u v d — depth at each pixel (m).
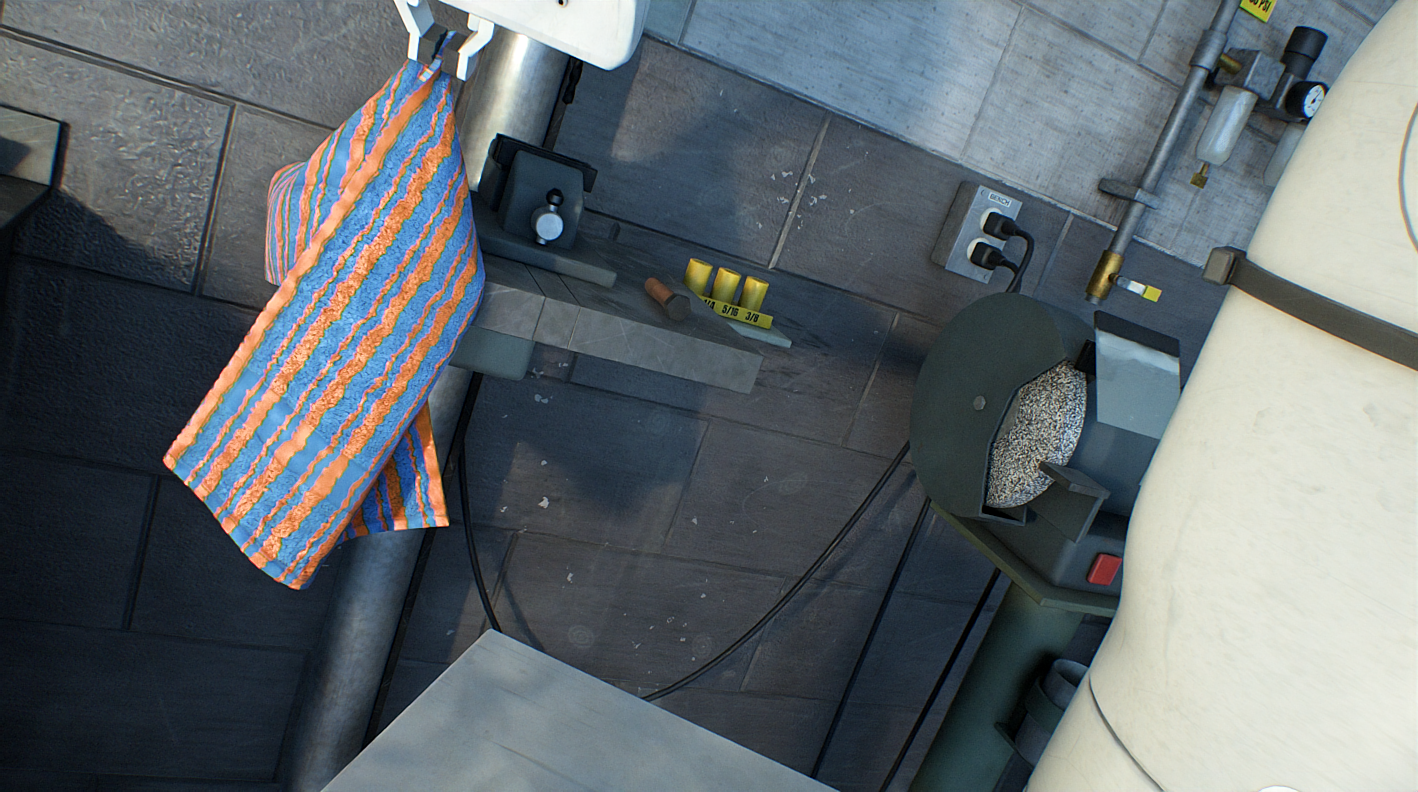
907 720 1.613
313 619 1.179
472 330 0.773
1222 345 0.170
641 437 1.239
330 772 1.074
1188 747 0.162
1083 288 1.395
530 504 1.222
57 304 0.956
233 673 1.169
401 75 0.558
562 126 1.060
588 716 0.420
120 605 1.091
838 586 1.450
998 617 1.175
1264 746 0.152
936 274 1.299
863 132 1.185
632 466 1.251
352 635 1.021
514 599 1.266
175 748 1.180
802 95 1.143
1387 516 0.143
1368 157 0.150
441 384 0.950
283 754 1.239
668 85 1.082
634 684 1.390
